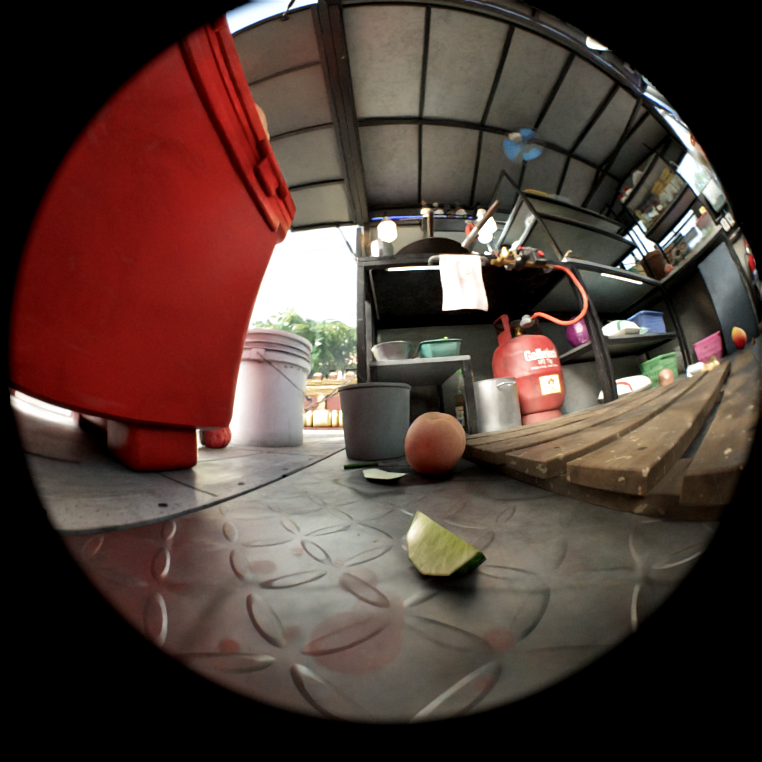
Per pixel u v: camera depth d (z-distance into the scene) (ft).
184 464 0.562
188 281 0.599
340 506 0.490
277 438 1.762
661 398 0.513
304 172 3.338
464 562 0.166
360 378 1.885
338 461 1.189
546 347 2.287
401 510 0.457
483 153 3.760
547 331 3.788
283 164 3.071
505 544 0.235
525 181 4.222
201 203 0.569
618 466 0.196
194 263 0.615
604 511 0.198
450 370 2.389
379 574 0.208
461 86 2.091
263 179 0.883
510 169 4.011
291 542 0.281
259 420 1.713
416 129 3.384
